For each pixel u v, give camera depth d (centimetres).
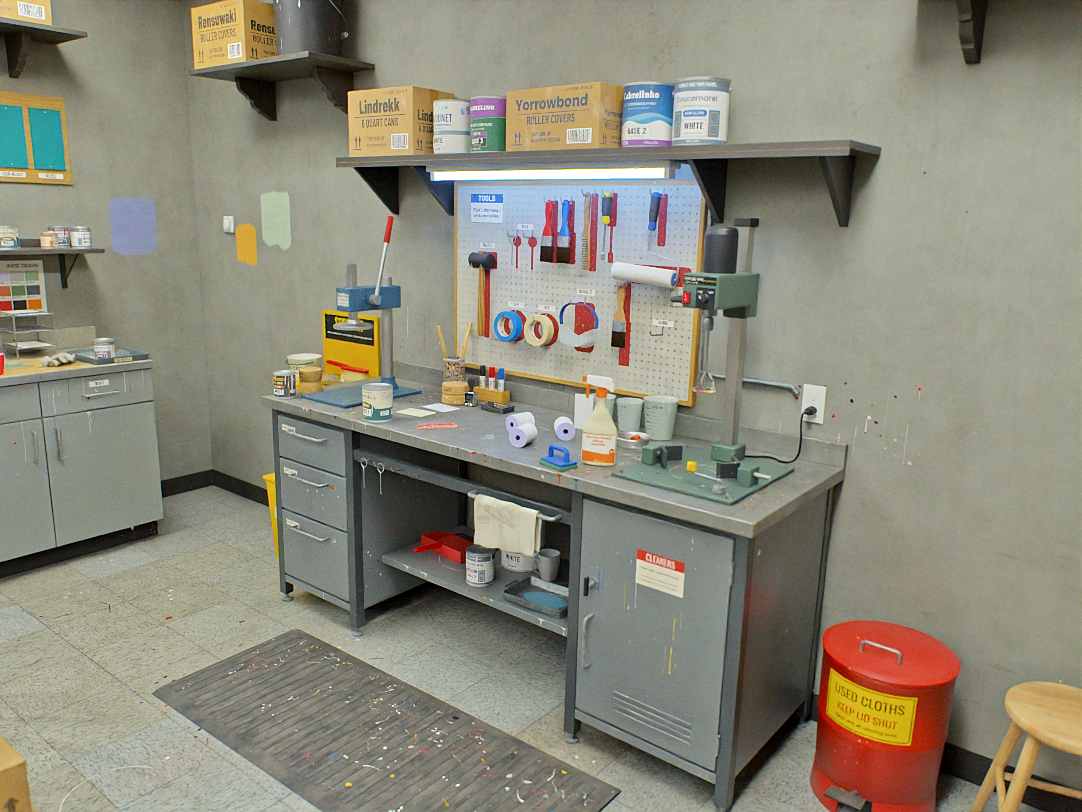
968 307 229.0
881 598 257.1
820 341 256.2
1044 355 219.6
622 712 246.5
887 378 245.5
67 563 384.5
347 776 242.7
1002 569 234.3
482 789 238.8
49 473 369.1
